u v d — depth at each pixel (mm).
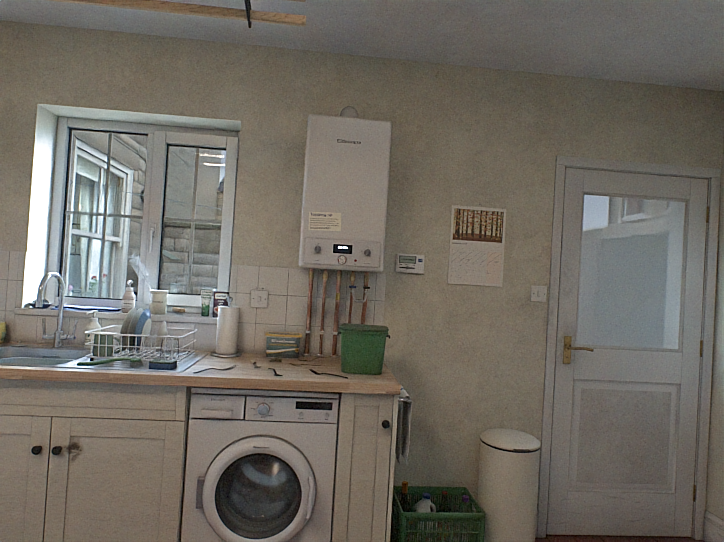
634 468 2732
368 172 2327
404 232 2632
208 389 1994
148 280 2683
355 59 2621
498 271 2666
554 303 2684
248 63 2573
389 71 2636
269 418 2012
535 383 2683
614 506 2715
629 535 2720
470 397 2651
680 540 2720
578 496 2698
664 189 2764
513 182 2687
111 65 2514
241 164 2563
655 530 2734
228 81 2563
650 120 2760
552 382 2680
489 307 2667
